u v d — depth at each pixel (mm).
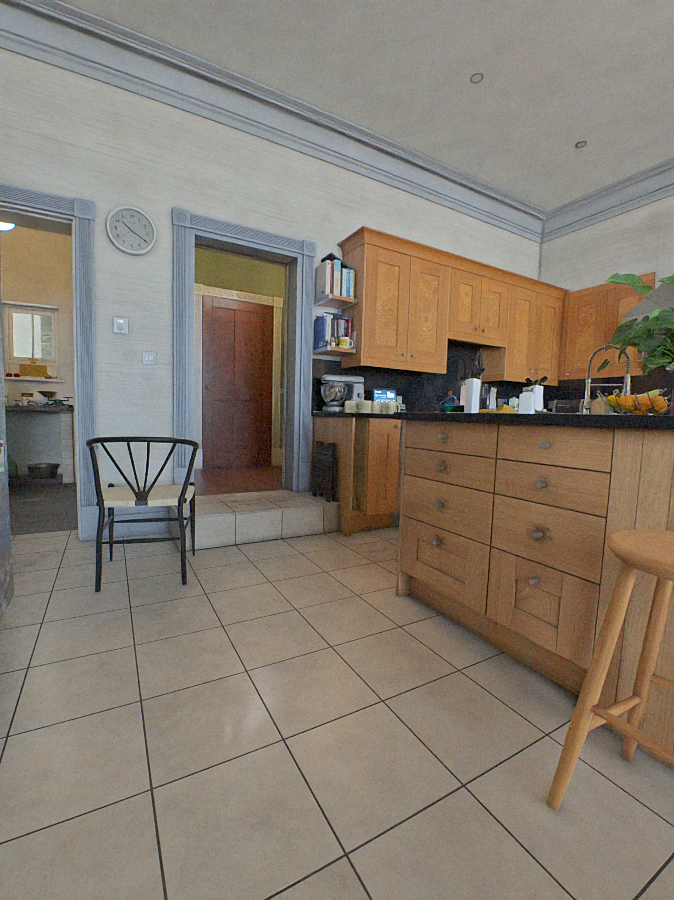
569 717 1183
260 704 1213
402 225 3716
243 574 2203
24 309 4894
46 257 4815
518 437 1380
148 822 840
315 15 2246
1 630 1557
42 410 4941
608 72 2542
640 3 2086
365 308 3204
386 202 3609
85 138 2483
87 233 2522
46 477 4696
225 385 4730
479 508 1534
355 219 3471
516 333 4122
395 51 2467
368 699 1248
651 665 946
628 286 3880
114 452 2733
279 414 5075
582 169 3581
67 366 5027
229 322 4686
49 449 5013
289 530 2880
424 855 792
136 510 2811
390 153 3457
